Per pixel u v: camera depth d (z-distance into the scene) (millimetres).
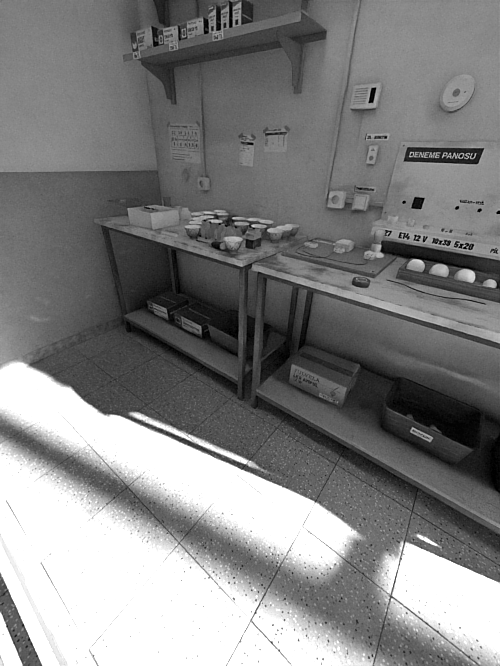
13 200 1512
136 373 1820
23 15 1317
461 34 955
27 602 892
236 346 1690
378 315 1521
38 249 1676
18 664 786
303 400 1451
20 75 1374
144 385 1730
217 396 1673
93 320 2101
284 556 1016
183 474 1261
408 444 1248
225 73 1492
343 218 1427
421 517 1147
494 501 1051
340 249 1236
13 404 1567
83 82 1573
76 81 1548
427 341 1423
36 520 1087
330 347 1796
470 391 1396
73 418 1500
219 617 878
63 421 1482
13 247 1581
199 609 892
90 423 1477
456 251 1082
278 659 810
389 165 1222
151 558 998
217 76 1524
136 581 943
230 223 1708
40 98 1458
